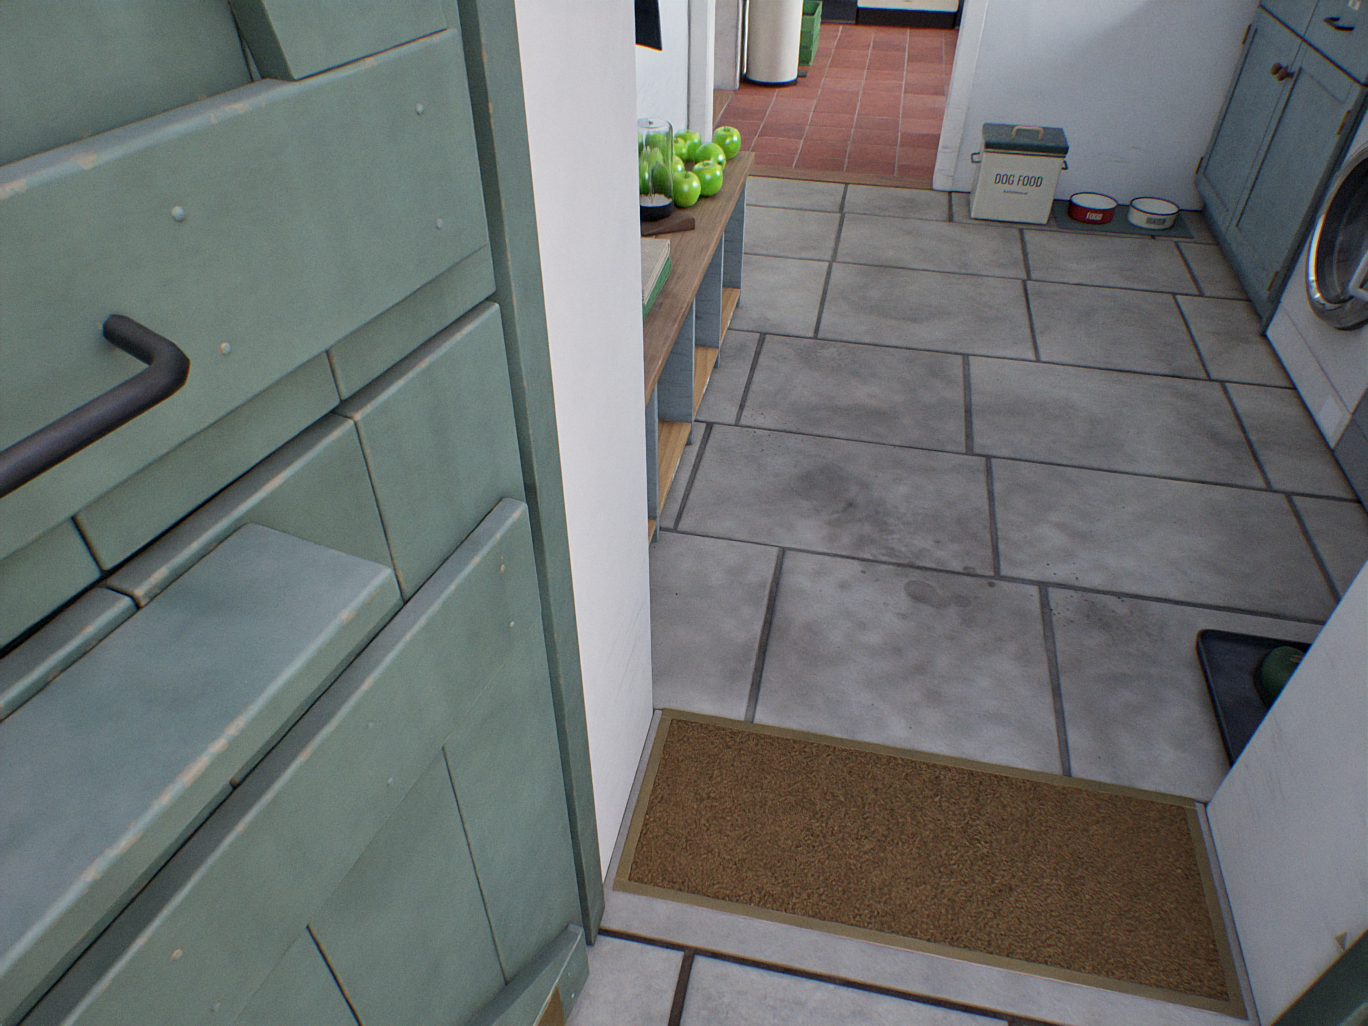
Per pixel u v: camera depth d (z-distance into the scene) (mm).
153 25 356
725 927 1336
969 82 3324
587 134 824
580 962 1131
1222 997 1262
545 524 816
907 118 4293
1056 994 1267
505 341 695
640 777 1530
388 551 576
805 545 1983
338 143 427
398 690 586
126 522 405
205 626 400
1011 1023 1245
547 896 1022
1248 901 1317
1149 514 2070
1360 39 2309
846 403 2414
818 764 1547
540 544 824
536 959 1033
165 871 460
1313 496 2135
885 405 2408
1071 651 1752
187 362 332
